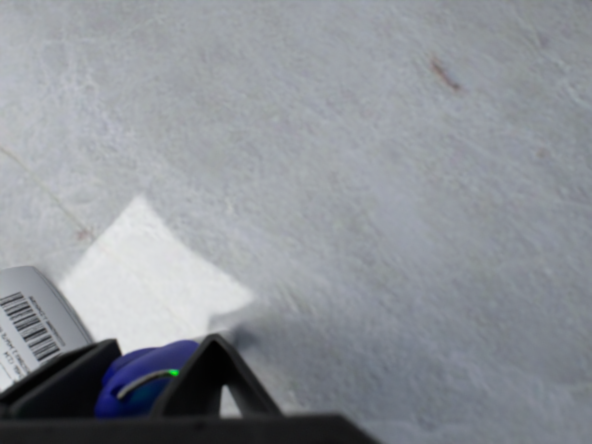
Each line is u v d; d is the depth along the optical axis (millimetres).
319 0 253
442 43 242
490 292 212
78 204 237
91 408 103
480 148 227
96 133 245
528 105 230
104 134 245
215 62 249
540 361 203
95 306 225
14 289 209
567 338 205
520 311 209
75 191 239
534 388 201
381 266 218
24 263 232
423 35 243
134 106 247
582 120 227
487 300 211
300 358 212
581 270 211
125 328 221
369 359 209
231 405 210
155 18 259
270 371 212
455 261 216
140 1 262
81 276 229
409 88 237
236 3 257
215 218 230
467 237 218
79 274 229
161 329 220
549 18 240
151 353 115
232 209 230
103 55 256
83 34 260
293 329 215
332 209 226
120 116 247
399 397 205
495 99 232
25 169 244
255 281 221
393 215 223
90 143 244
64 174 242
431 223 221
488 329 208
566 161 223
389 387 206
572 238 214
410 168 228
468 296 212
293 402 208
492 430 199
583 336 204
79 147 244
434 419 202
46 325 207
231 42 251
